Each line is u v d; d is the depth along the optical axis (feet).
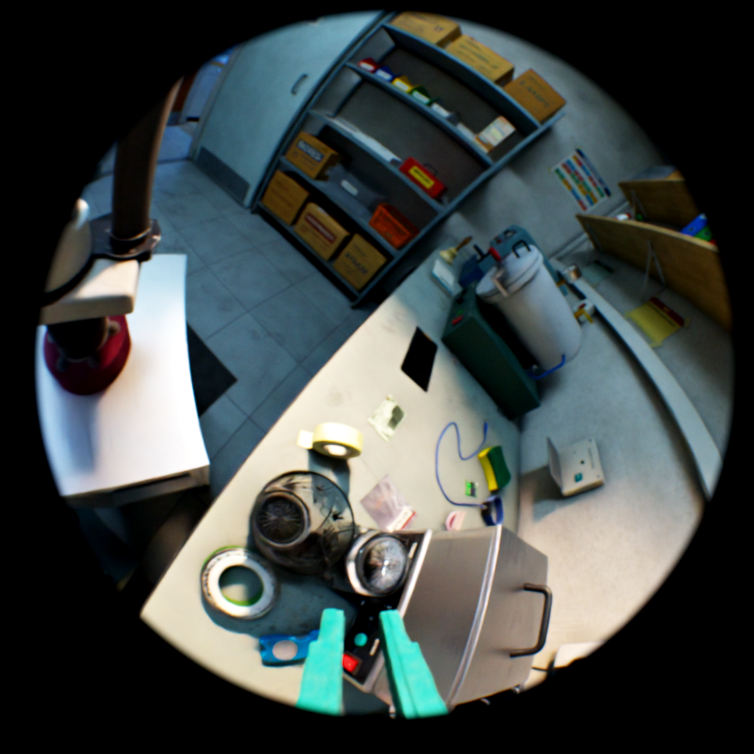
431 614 0.426
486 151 3.021
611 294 2.185
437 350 1.824
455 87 2.712
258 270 4.288
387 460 1.059
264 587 0.454
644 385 1.257
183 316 1.160
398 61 2.547
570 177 3.045
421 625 0.409
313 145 3.575
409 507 0.995
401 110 3.365
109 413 0.663
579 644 0.404
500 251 2.690
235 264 3.961
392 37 1.942
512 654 0.295
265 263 4.490
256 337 3.663
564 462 1.461
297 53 2.077
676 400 0.867
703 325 0.853
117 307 0.511
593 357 1.965
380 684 0.274
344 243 5.052
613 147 2.164
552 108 1.896
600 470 1.154
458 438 1.468
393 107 3.355
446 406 1.555
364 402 1.141
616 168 2.410
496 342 1.795
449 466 1.299
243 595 0.434
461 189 4.126
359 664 0.356
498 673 0.247
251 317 3.754
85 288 0.379
